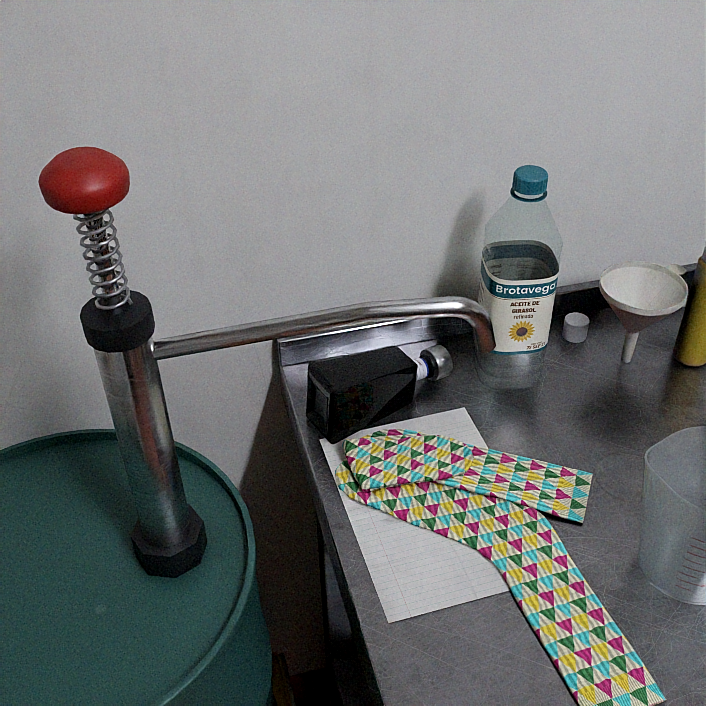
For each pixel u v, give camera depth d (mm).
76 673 788
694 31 983
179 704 776
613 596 837
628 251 1162
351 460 954
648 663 782
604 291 1022
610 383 1070
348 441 973
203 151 924
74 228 942
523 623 816
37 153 881
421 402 1050
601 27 951
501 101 976
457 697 761
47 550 894
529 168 923
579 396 1053
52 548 896
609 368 1091
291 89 906
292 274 1050
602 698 752
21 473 976
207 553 887
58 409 1087
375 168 989
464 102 965
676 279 1048
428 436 992
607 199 1099
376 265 1073
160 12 827
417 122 966
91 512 931
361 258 1061
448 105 963
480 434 1007
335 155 966
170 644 808
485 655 791
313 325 718
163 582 861
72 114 865
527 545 878
